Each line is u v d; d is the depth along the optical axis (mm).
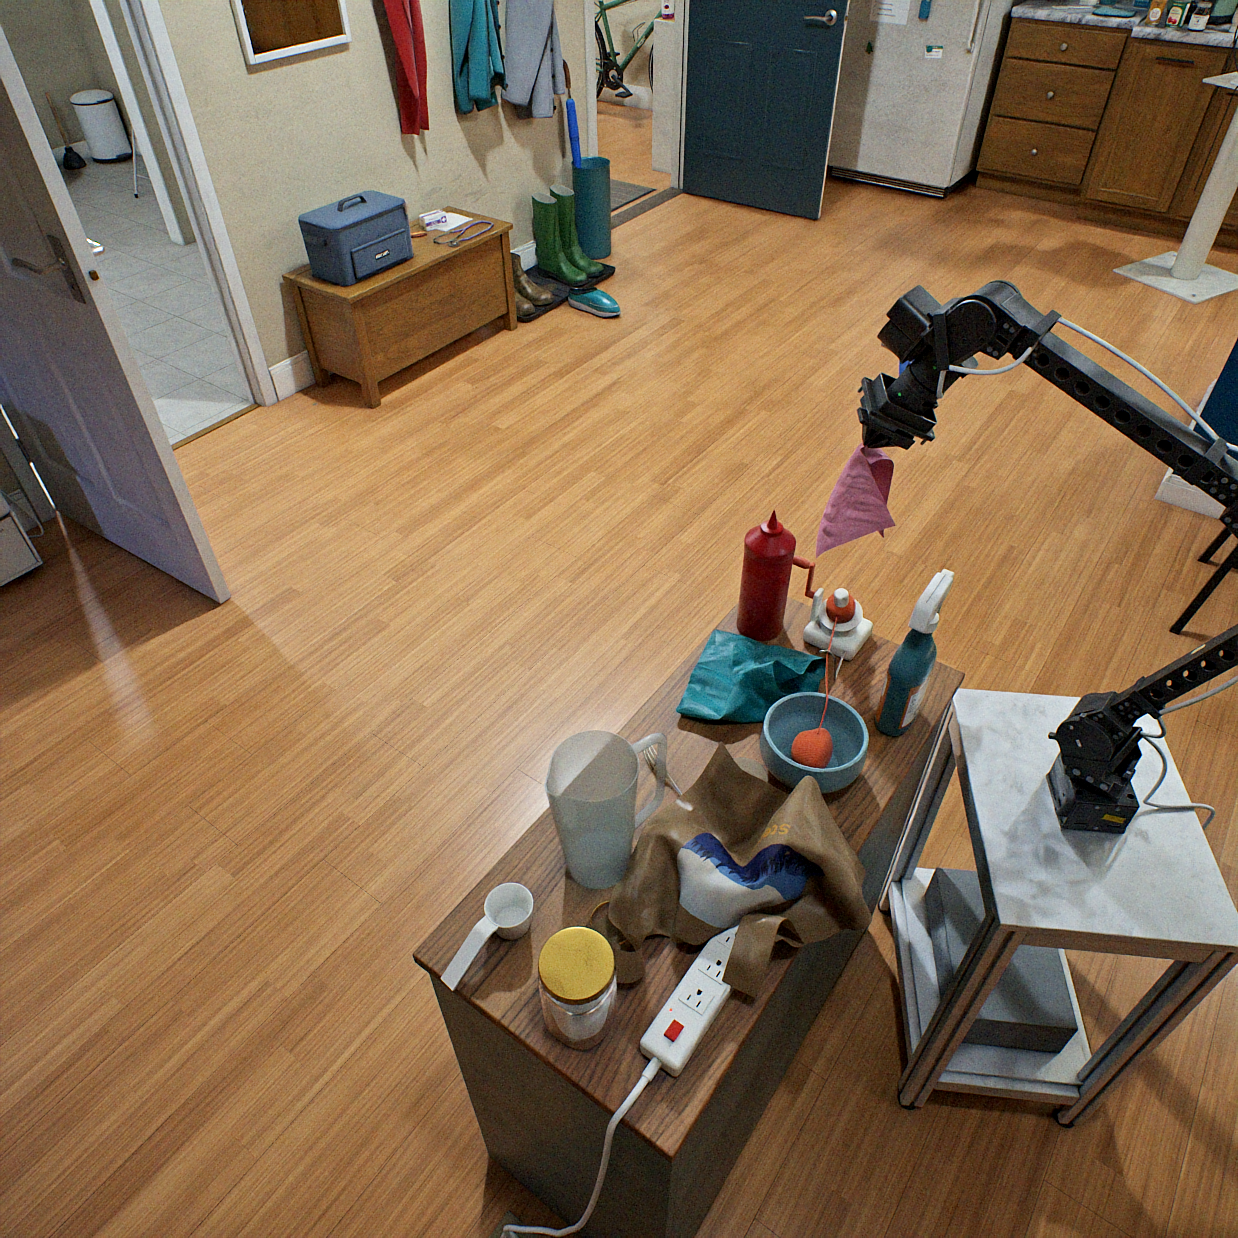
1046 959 1625
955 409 3514
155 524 2640
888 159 5187
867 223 4974
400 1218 1556
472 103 3750
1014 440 3347
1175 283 4327
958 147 5003
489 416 3507
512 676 2491
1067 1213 1552
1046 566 2815
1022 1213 1553
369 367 3451
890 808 1364
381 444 3366
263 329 3436
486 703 2420
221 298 3294
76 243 1994
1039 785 1376
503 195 4185
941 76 4795
